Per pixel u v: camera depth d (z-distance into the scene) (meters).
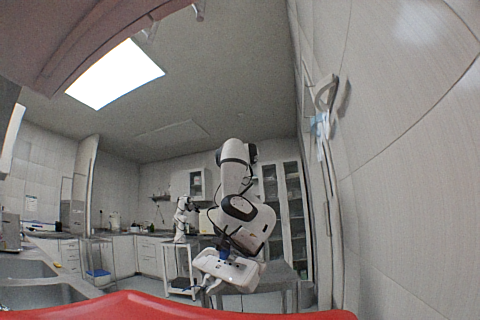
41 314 0.087
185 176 3.378
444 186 0.141
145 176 4.119
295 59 1.332
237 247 0.436
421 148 0.192
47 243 1.438
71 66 0.200
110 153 3.383
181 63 1.479
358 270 0.500
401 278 0.228
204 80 1.748
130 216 3.690
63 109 1.684
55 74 0.199
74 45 0.166
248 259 0.401
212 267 0.412
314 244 2.094
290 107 2.344
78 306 0.153
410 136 0.218
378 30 0.213
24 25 0.081
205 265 0.427
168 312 0.210
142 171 4.190
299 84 1.486
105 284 1.777
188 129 2.703
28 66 0.149
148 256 2.889
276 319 0.185
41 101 1.379
